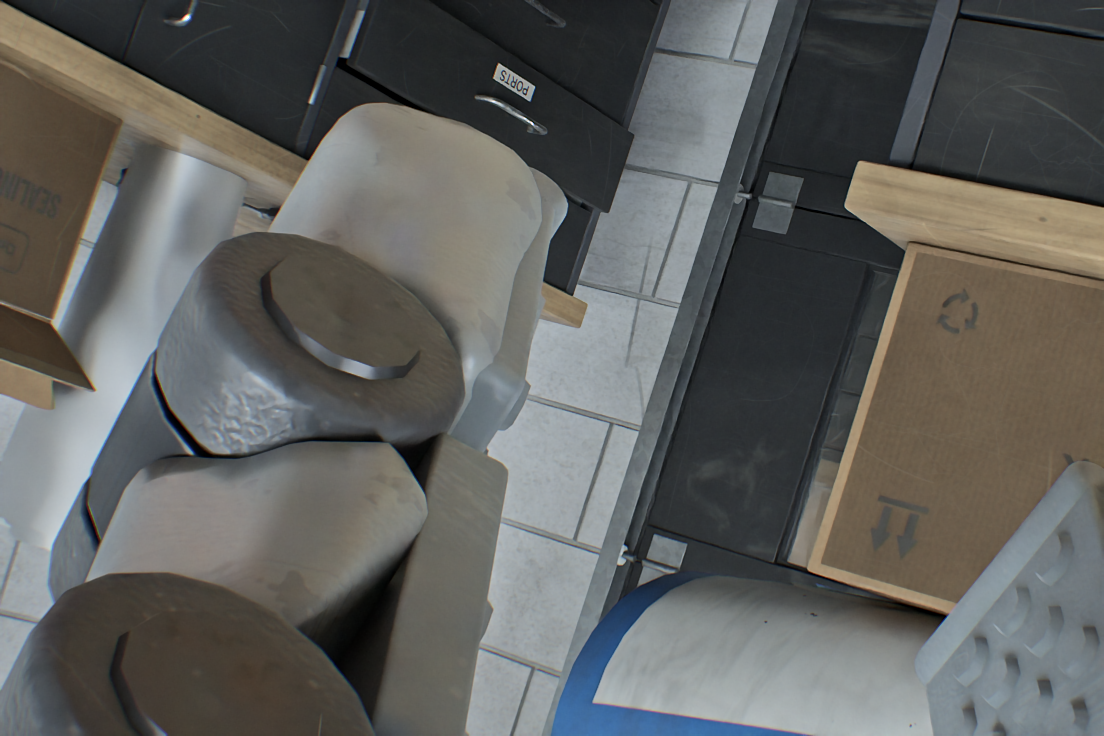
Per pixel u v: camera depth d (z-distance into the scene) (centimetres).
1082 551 12.1
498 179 11.1
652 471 333.3
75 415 262.1
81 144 250.3
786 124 338.7
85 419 262.1
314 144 272.5
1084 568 12.0
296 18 265.5
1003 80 168.3
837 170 332.2
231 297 9.0
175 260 268.0
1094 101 164.2
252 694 7.1
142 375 9.4
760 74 340.5
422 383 9.3
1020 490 162.8
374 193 10.6
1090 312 164.2
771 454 323.5
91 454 261.3
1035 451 163.1
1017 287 167.9
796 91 339.6
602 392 346.5
